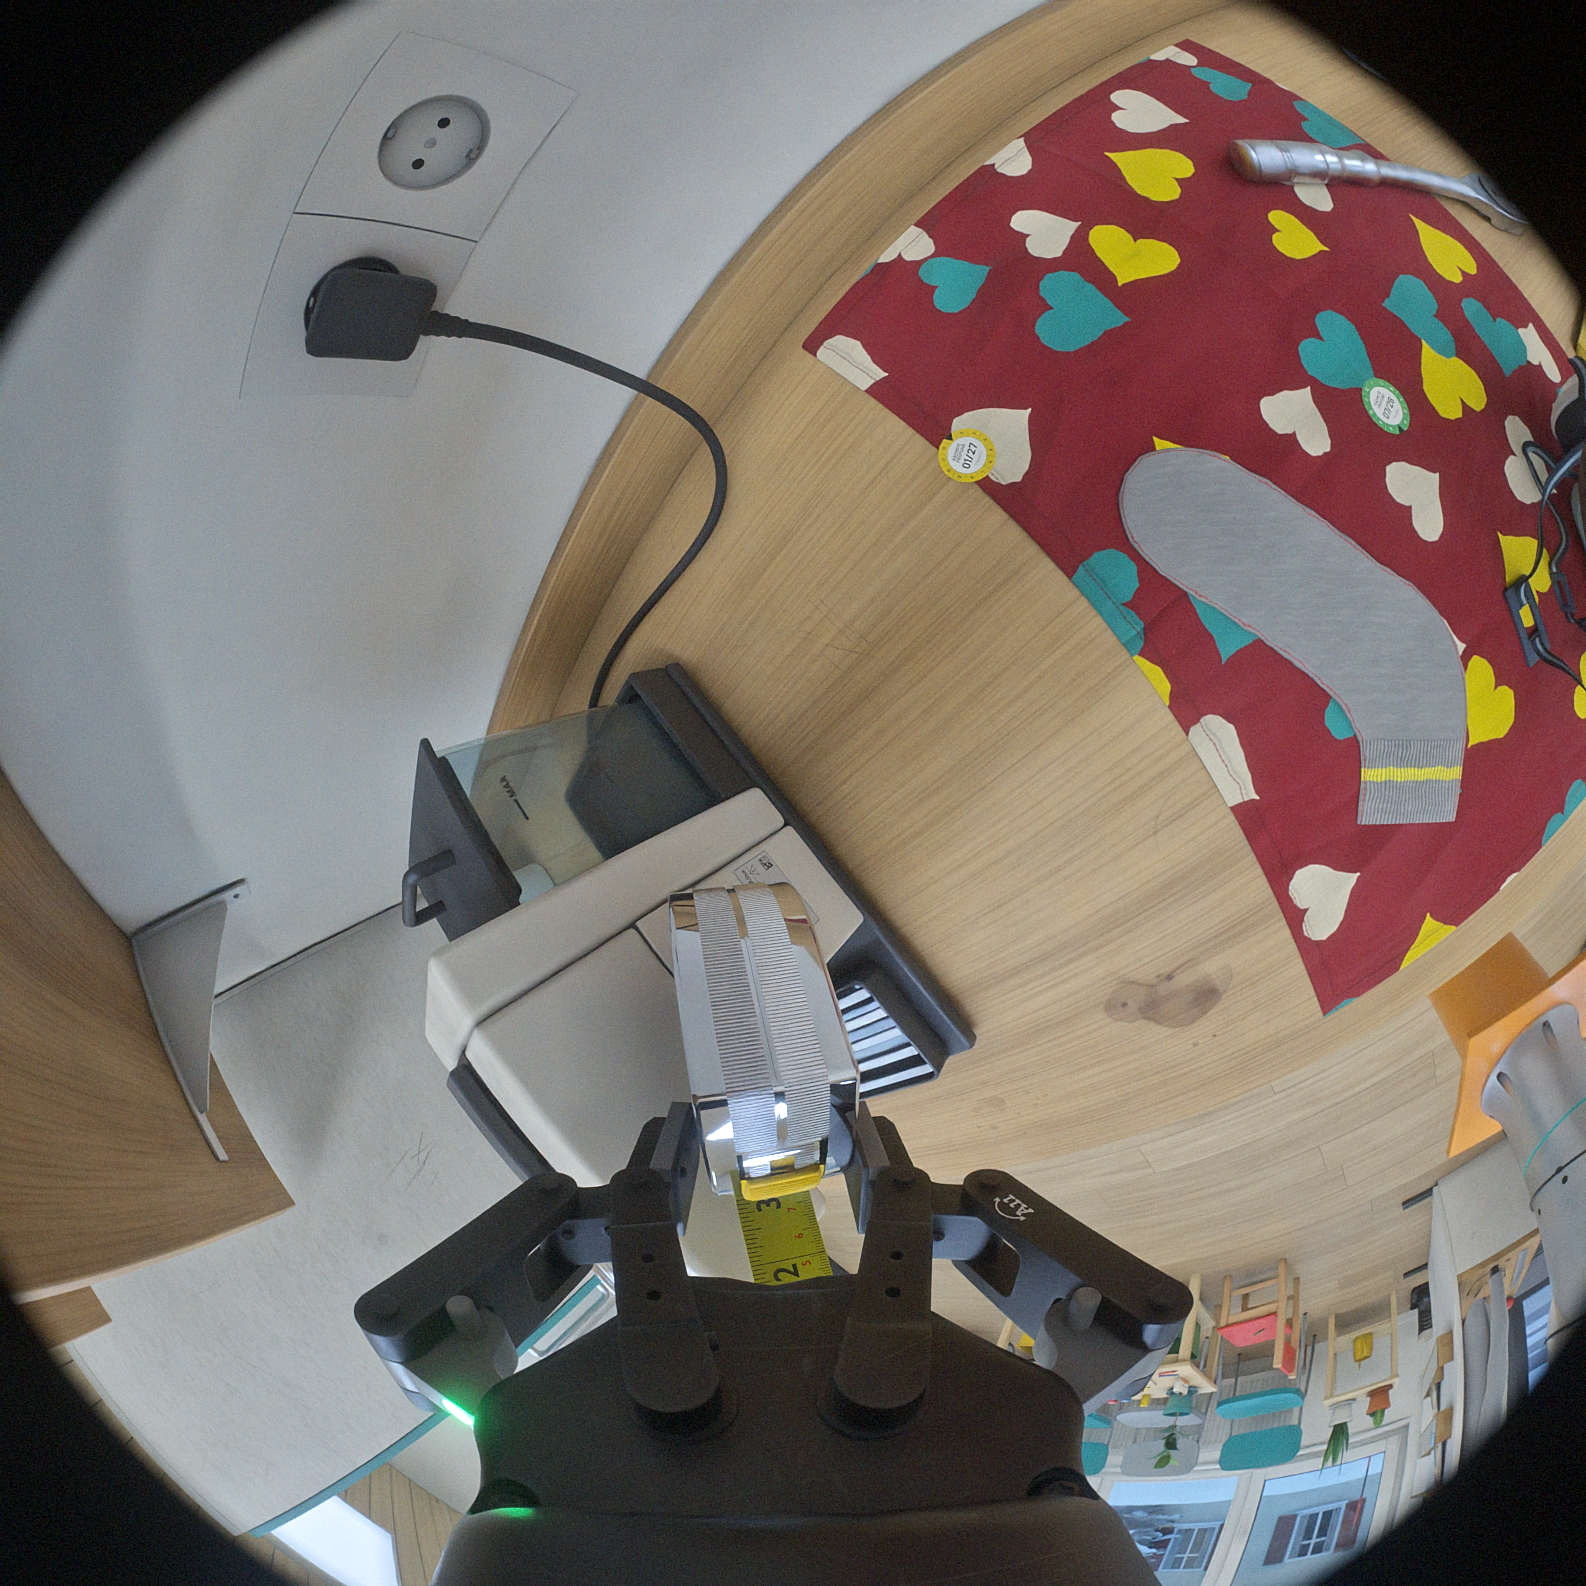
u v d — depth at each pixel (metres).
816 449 0.255
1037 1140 0.327
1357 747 0.159
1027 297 0.166
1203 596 0.183
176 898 0.208
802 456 0.260
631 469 0.271
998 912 0.292
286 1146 0.289
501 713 0.392
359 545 0.189
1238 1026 0.227
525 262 0.123
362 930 0.480
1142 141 0.078
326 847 0.348
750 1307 0.059
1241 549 0.164
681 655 0.350
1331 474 0.126
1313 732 0.172
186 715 0.154
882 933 0.316
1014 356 0.185
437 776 0.200
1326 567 0.143
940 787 0.287
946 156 0.132
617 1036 0.183
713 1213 0.160
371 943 0.481
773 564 0.293
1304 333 0.099
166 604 0.108
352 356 0.093
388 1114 0.392
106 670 0.090
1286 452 0.135
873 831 0.318
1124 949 0.257
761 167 0.126
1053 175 0.119
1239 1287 1.091
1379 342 0.073
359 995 0.440
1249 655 0.181
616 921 0.212
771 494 0.278
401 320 0.094
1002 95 0.085
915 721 0.282
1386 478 0.107
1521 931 0.427
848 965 0.336
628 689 0.318
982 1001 0.316
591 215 0.117
